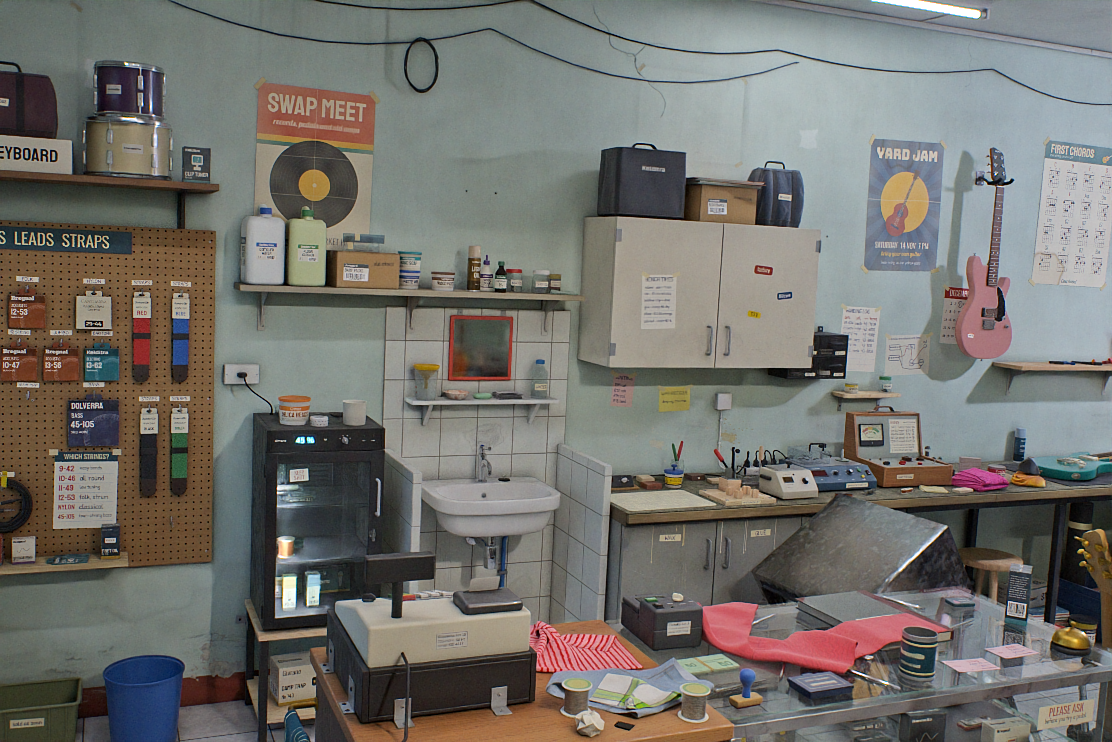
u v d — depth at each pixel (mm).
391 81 3972
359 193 3974
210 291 3793
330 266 3862
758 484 4475
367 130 3957
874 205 4882
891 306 4991
